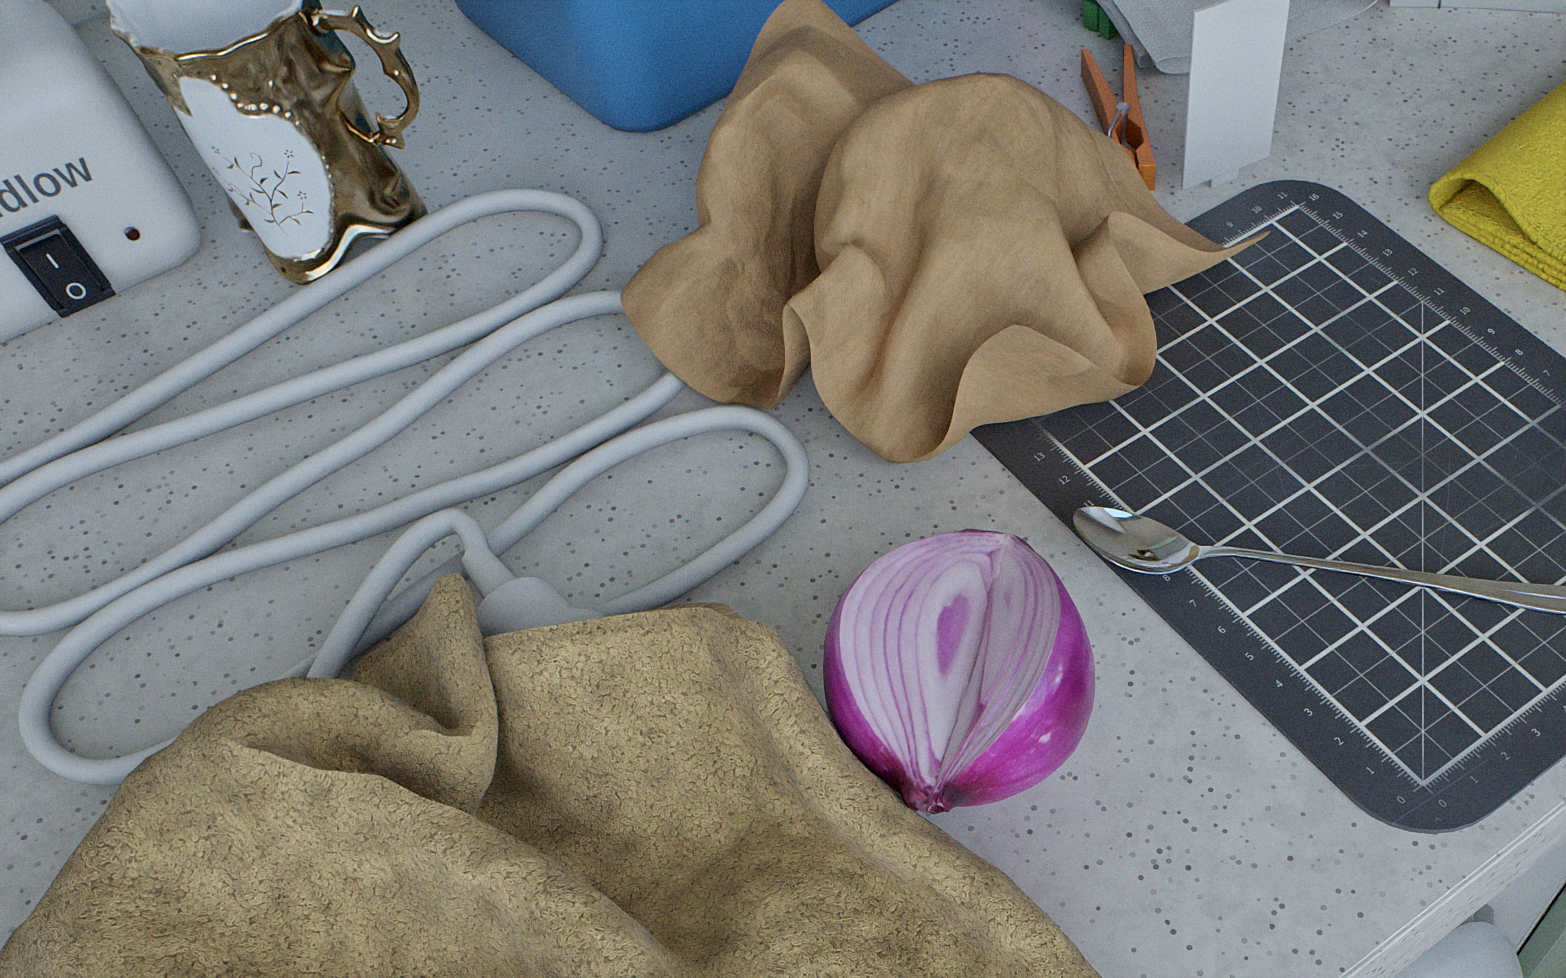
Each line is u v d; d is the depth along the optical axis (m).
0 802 0.366
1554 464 0.419
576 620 0.351
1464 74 0.510
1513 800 0.367
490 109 0.499
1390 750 0.372
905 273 0.407
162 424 0.419
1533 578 0.399
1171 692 0.383
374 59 0.512
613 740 0.342
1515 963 0.705
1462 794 0.365
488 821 0.358
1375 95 0.504
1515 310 0.453
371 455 0.423
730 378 0.434
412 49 0.515
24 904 0.352
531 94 0.503
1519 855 0.374
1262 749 0.374
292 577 0.401
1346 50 0.516
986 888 0.320
